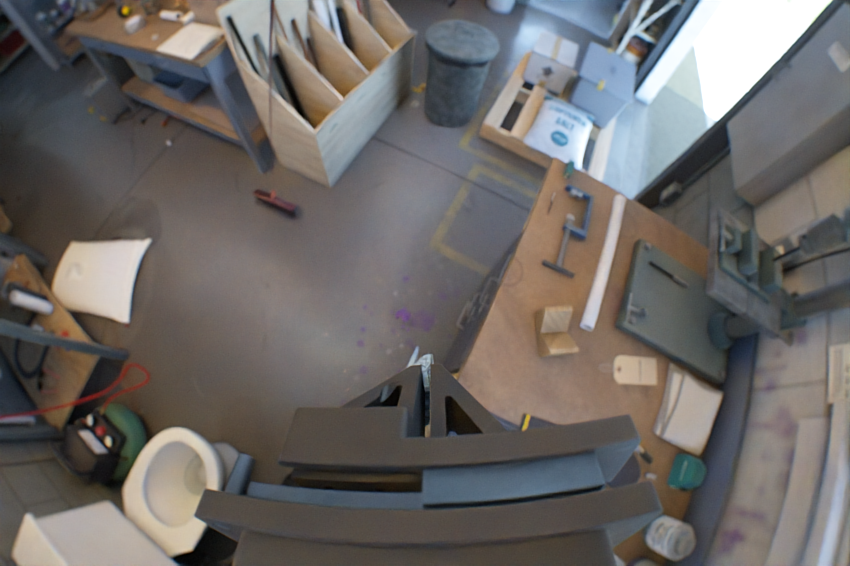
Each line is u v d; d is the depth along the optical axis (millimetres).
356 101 1576
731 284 420
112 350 1294
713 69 2801
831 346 357
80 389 1140
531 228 716
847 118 364
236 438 1332
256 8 1076
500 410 577
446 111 1898
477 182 1886
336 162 1727
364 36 1612
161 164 1847
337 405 1422
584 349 624
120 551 658
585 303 659
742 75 2907
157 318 1501
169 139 1925
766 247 454
